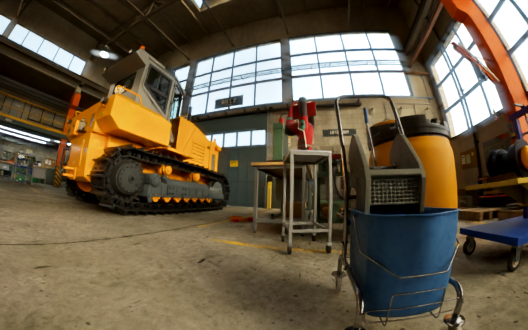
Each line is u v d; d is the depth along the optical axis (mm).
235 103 8193
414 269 321
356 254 528
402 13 5889
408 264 332
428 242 313
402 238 352
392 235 368
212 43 9619
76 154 2428
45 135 6451
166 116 3851
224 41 9311
